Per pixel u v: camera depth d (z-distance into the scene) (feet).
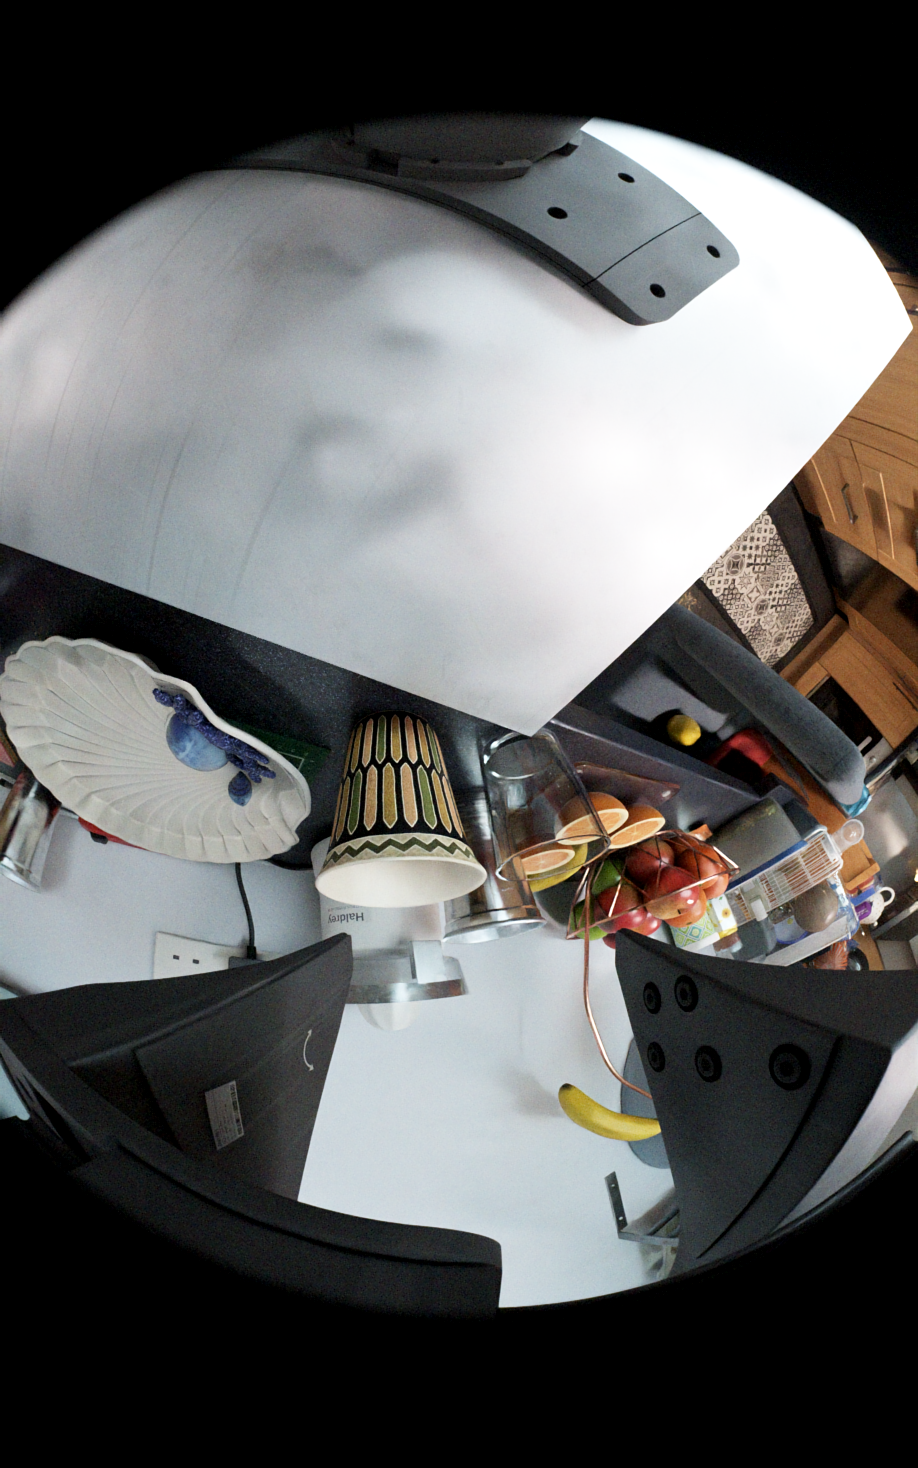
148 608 0.451
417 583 0.409
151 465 0.216
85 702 0.492
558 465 0.323
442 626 0.460
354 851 0.485
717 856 1.354
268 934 1.036
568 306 0.179
